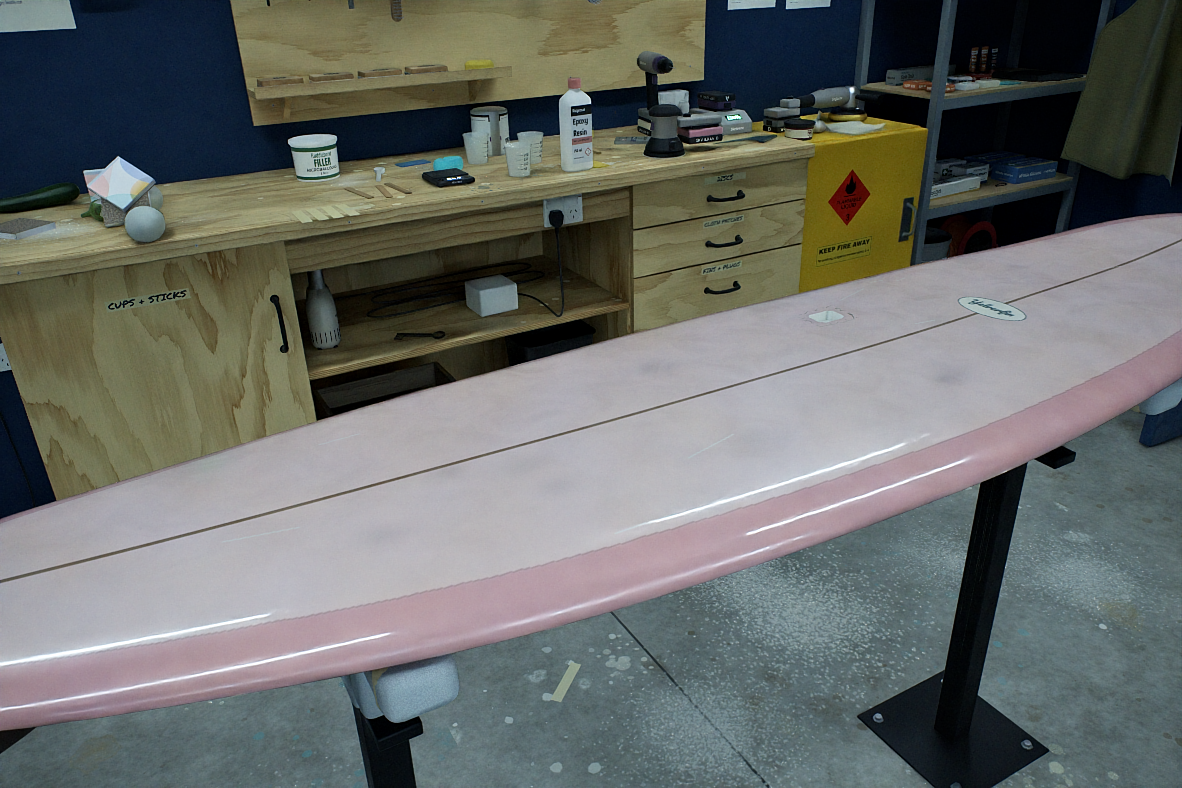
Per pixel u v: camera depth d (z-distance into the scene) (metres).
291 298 2.134
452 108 2.772
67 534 0.860
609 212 2.502
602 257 2.735
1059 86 3.495
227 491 0.933
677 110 2.573
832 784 1.715
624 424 1.058
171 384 2.071
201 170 2.489
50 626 0.740
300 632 0.750
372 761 1.051
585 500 0.913
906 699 1.896
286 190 2.345
